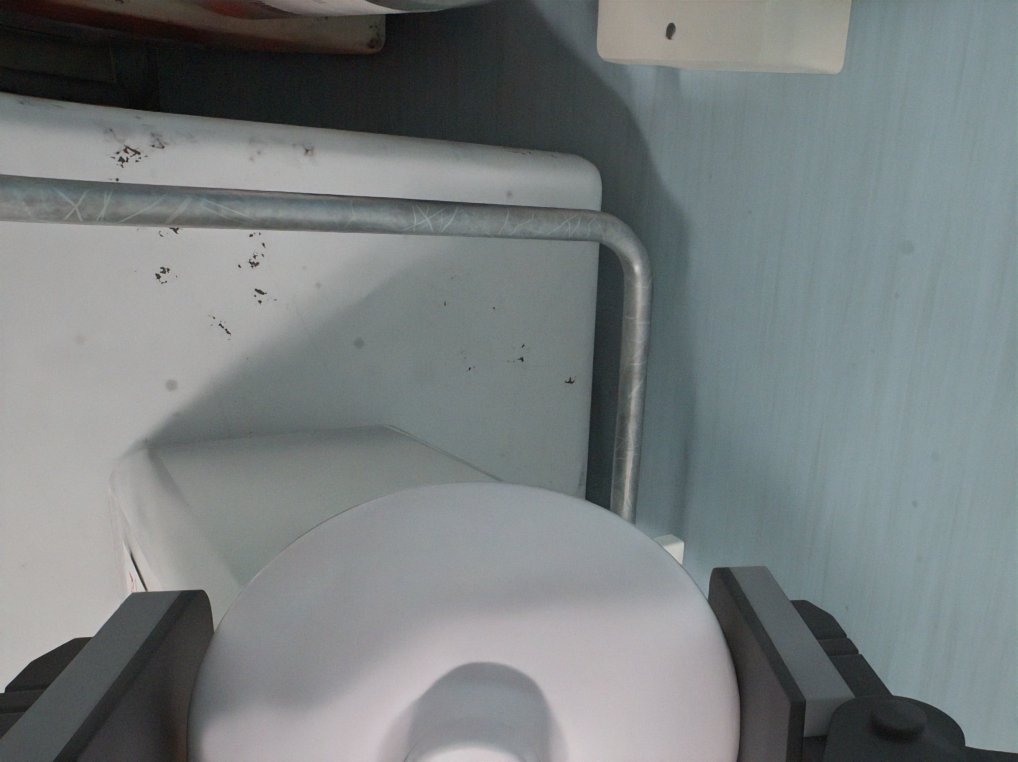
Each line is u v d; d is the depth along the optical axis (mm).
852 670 106
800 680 95
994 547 280
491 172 322
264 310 288
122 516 250
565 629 100
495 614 98
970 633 290
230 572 199
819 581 336
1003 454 273
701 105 350
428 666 98
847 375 313
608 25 325
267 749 97
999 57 258
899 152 287
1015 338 265
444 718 97
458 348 333
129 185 224
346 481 259
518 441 360
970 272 273
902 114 284
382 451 287
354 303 305
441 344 328
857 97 296
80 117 247
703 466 377
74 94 880
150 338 270
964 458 283
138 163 256
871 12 288
